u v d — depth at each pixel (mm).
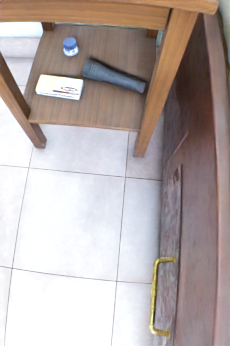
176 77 617
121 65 646
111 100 612
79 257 673
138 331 620
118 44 669
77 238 689
